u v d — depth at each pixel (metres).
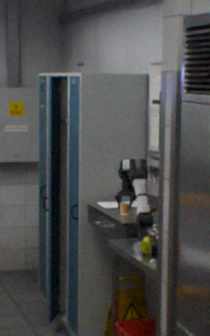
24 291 6.528
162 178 2.985
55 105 5.385
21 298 6.322
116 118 5.055
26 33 7.020
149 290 5.173
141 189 4.274
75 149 5.119
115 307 4.281
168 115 2.917
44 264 6.068
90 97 4.989
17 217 7.196
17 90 6.883
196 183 2.545
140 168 4.368
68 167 5.301
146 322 4.302
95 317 5.176
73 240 5.224
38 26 7.044
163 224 2.992
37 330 5.530
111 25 5.800
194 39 2.543
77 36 6.694
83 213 5.067
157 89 4.897
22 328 5.571
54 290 5.535
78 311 5.148
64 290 5.705
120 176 4.623
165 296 2.991
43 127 5.984
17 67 6.978
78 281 5.129
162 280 3.017
